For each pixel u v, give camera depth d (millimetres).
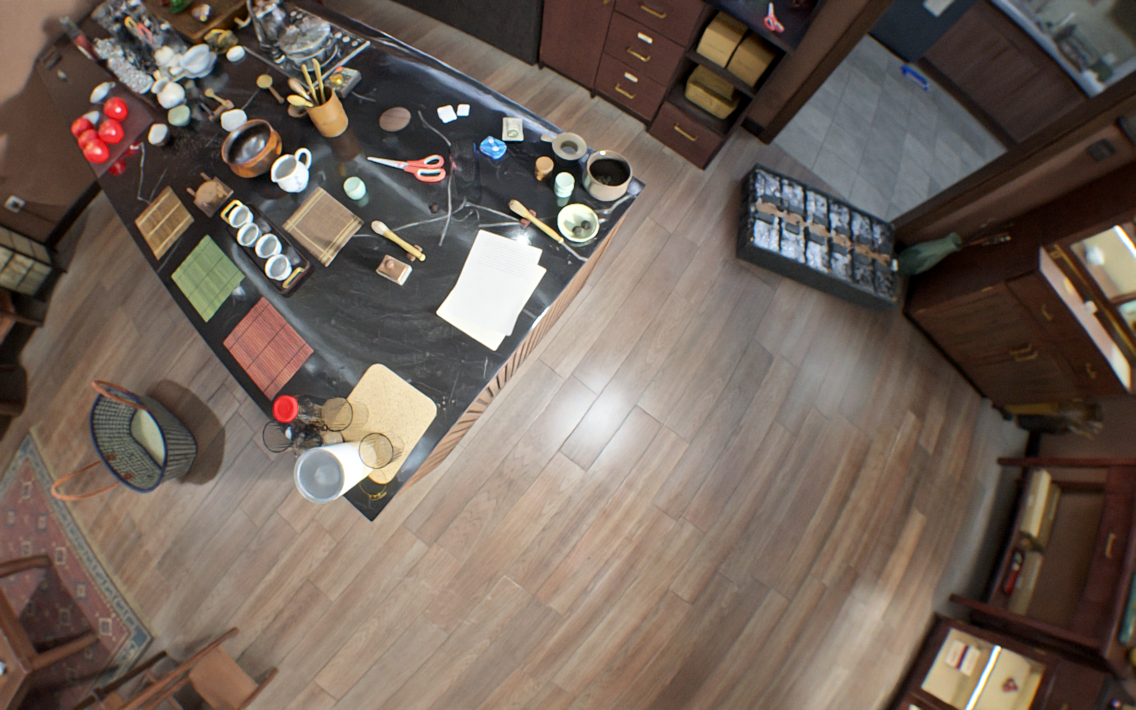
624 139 1957
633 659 1288
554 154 934
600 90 1920
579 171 921
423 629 1327
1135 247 645
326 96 901
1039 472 1183
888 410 1561
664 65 1542
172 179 927
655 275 1745
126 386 1571
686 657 1281
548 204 894
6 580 1213
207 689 1069
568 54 1846
